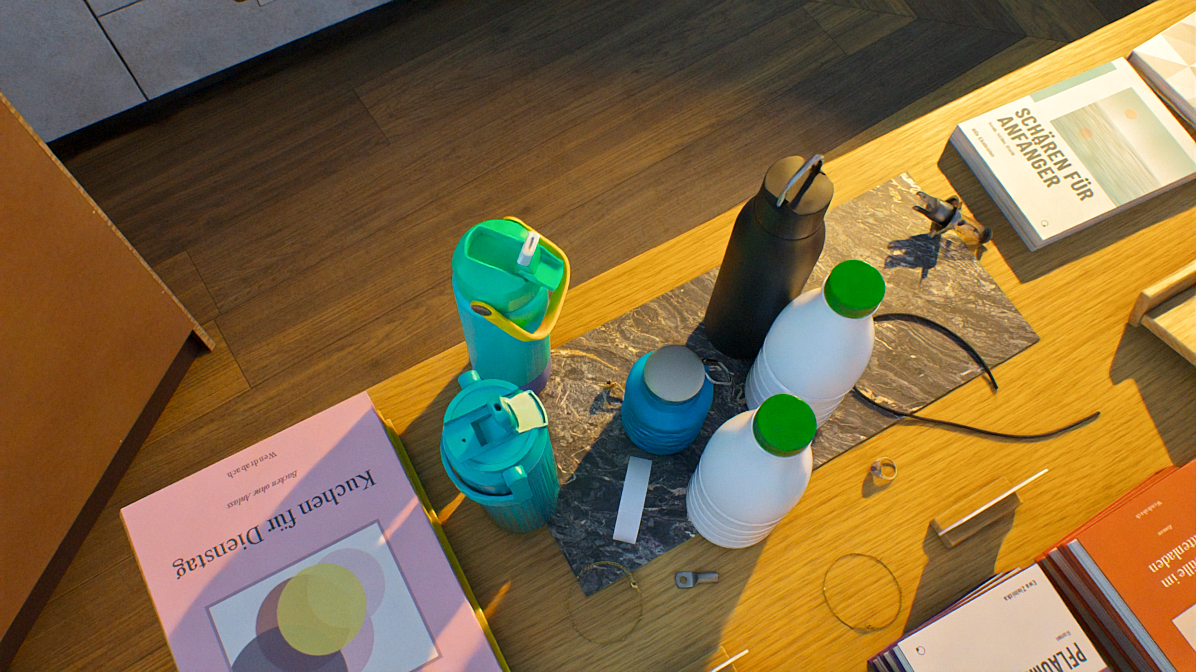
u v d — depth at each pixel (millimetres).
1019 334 934
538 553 848
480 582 838
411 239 1832
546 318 750
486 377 850
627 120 1945
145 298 1482
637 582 839
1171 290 913
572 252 1825
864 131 1940
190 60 1811
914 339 930
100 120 1901
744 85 1982
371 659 715
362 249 1823
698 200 1872
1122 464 885
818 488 874
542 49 2013
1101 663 736
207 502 760
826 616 829
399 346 1746
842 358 731
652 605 832
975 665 734
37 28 1591
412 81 1978
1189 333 896
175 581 736
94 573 1580
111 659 1527
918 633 743
